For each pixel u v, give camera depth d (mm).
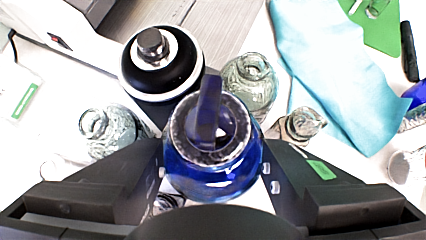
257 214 52
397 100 304
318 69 294
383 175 285
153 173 125
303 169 107
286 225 53
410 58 312
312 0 356
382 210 67
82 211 70
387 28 340
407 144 293
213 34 300
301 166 110
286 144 139
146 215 109
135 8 321
